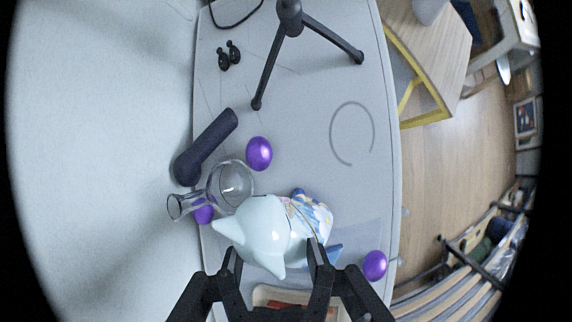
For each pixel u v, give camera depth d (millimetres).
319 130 260
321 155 254
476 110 647
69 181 80
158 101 258
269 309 76
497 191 412
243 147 290
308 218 171
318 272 105
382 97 237
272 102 286
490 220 349
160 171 245
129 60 195
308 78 274
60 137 75
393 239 201
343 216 232
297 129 269
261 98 276
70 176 83
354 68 255
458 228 591
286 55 289
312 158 257
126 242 147
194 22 371
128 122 191
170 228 241
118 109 174
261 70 298
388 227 207
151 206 211
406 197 808
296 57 284
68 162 83
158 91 259
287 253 136
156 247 199
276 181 268
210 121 315
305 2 292
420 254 694
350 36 263
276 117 281
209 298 88
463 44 281
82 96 112
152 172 227
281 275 94
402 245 760
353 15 265
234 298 76
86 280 60
